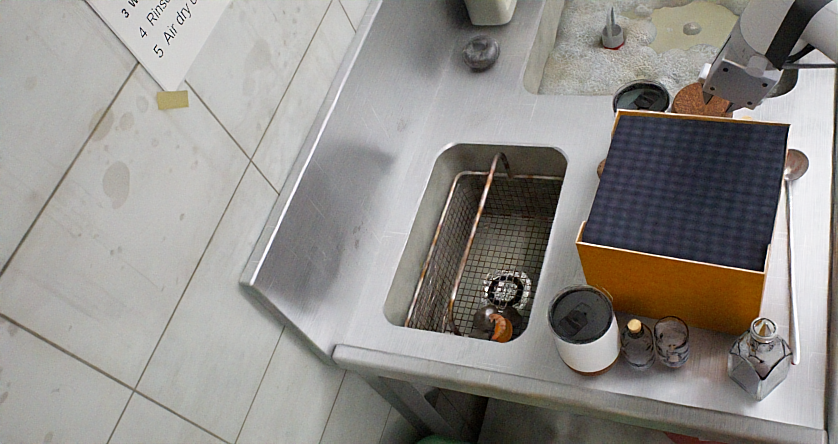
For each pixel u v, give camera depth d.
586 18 1.407
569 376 0.949
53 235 0.644
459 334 1.077
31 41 0.609
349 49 1.059
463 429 1.674
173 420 0.802
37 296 0.635
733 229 0.821
